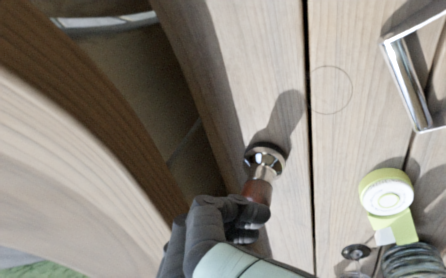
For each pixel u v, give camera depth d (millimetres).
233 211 133
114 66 234
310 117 383
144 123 257
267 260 90
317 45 235
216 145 309
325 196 375
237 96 267
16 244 234
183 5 216
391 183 322
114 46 238
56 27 167
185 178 330
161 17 222
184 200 263
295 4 214
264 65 247
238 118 285
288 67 248
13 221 217
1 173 188
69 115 162
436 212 406
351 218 411
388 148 317
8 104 158
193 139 353
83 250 249
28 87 153
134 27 269
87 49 219
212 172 415
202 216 108
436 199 385
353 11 218
